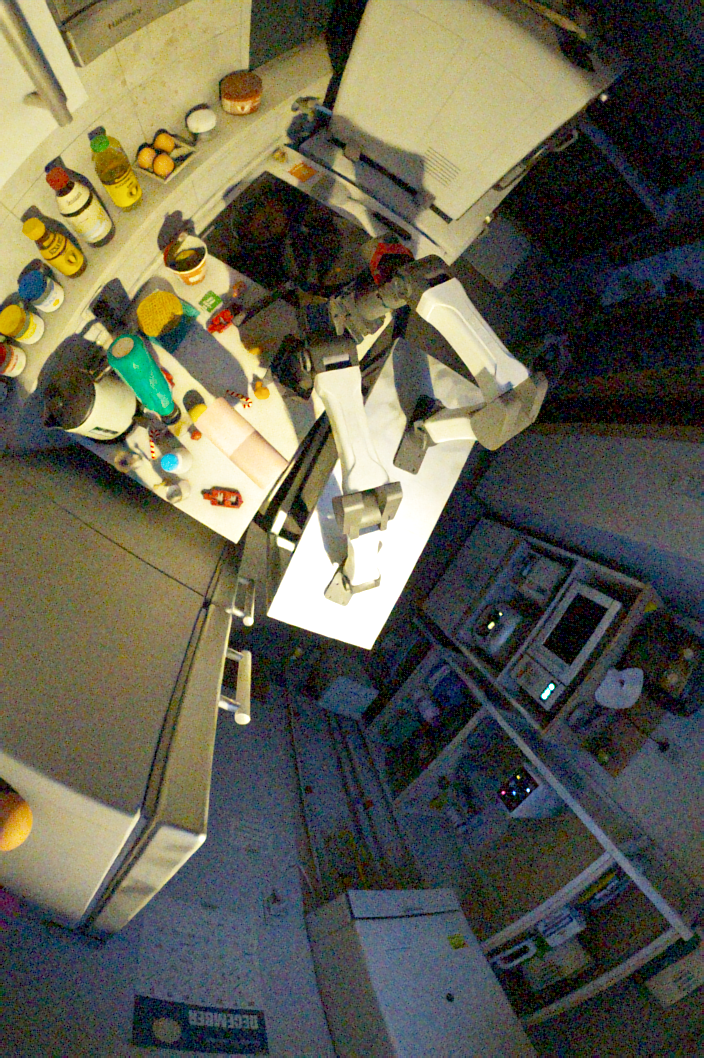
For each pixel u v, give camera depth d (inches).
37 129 3.68
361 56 13.53
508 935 23.58
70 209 13.30
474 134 18.11
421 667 68.29
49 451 29.14
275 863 32.72
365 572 29.12
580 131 31.50
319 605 37.04
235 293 27.80
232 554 38.73
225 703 18.79
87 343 24.64
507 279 66.90
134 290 25.32
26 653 10.48
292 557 35.21
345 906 24.58
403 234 29.93
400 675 75.68
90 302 20.86
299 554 35.25
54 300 18.13
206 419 22.90
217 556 35.23
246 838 34.21
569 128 15.74
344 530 22.62
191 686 16.37
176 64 9.96
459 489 76.63
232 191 25.38
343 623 38.18
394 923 23.58
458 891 39.68
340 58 16.81
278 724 60.82
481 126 16.96
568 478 50.72
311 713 70.64
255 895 26.96
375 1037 11.13
